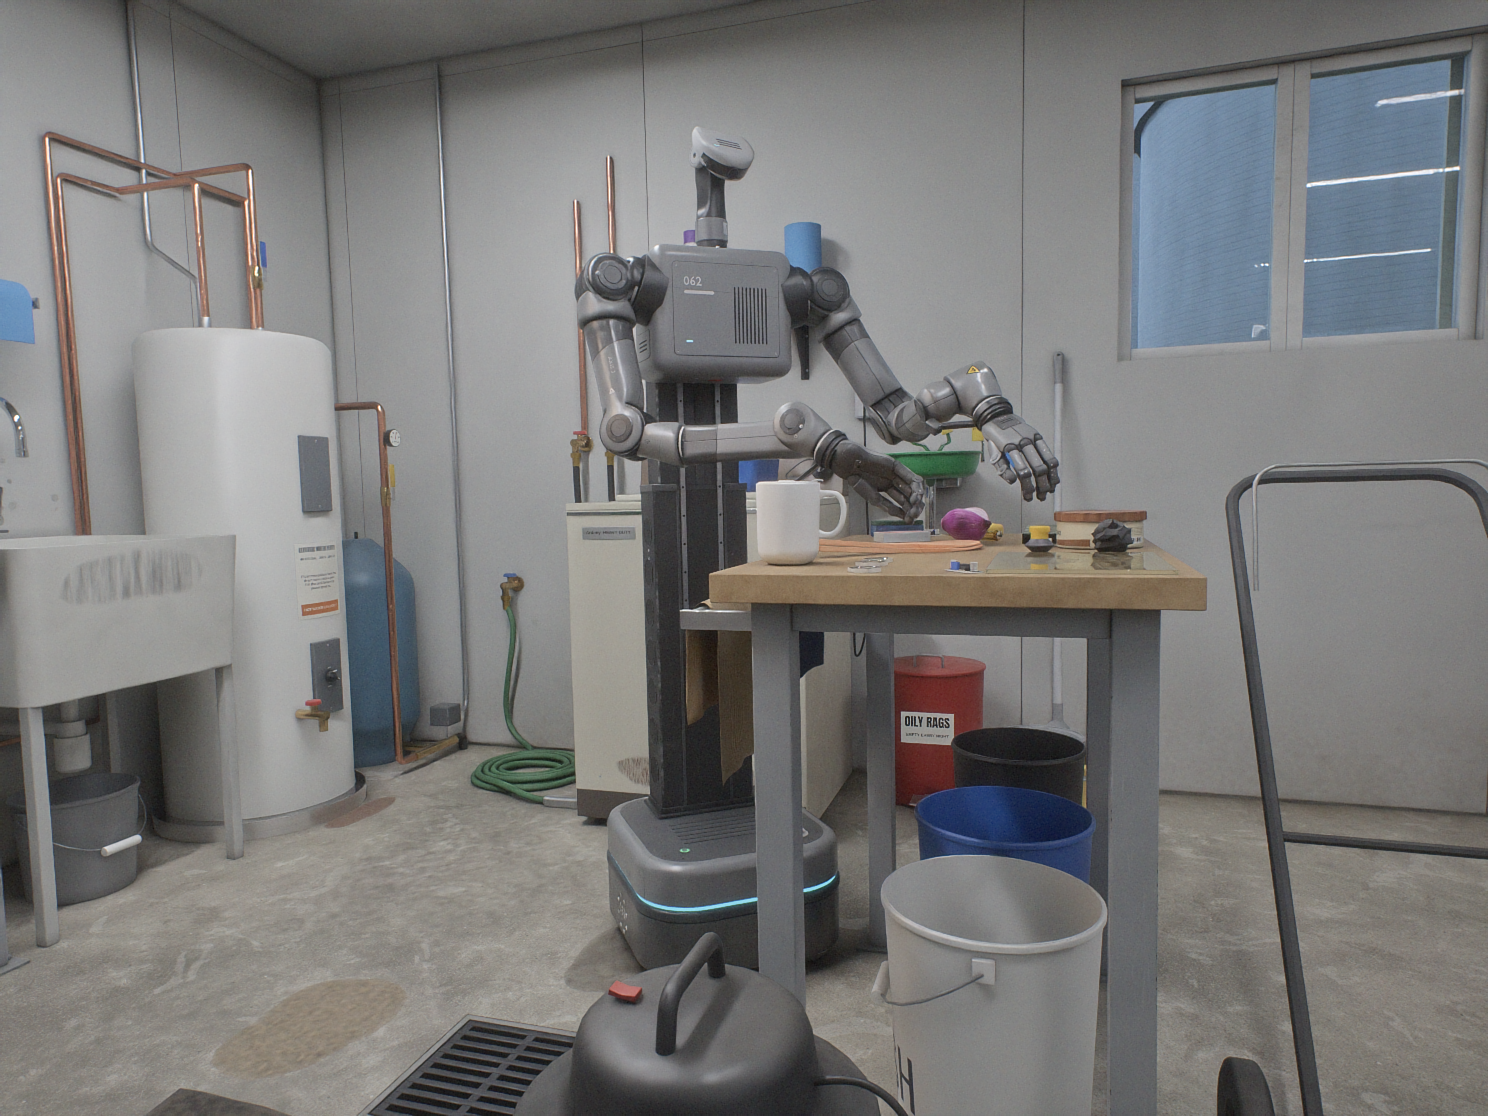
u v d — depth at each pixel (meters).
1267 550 2.799
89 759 2.405
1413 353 2.651
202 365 2.638
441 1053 1.669
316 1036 1.726
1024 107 2.899
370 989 1.884
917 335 3.049
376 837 2.718
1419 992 1.800
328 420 2.907
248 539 2.701
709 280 1.836
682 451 1.714
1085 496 2.937
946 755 2.798
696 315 1.832
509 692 3.614
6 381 2.569
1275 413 2.764
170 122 3.039
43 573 2.056
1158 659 1.066
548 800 2.937
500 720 3.636
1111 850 1.099
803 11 3.074
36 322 2.644
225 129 3.237
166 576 2.338
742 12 3.133
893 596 1.109
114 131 2.861
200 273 2.766
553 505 3.492
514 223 3.445
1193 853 2.474
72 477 2.721
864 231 3.072
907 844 2.572
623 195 3.310
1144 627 1.068
